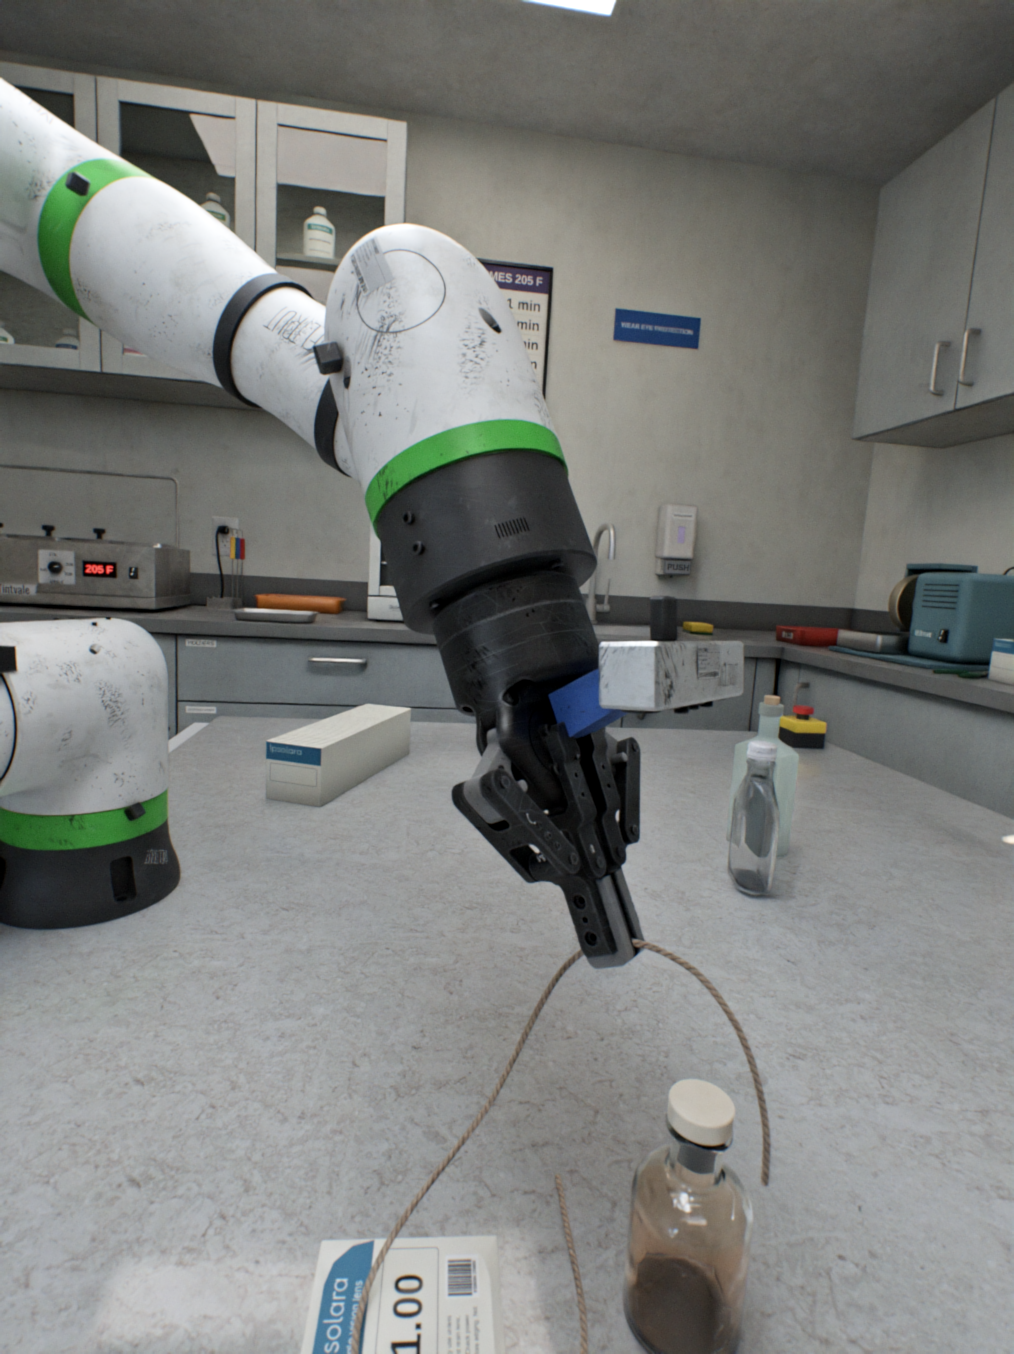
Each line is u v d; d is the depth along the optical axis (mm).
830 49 1805
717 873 769
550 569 316
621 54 1863
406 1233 331
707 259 2336
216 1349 278
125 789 602
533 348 2290
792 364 2426
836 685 1663
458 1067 444
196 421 2184
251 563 2266
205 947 565
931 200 1838
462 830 854
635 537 2433
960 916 698
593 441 2366
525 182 2223
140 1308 292
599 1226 341
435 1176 323
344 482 2271
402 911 643
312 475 2255
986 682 1299
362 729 1009
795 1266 326
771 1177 375
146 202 503
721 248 2337
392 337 319
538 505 308
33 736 513
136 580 1757
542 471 317
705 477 2438
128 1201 340
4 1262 307
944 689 1306
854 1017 521
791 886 746
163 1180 352
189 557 2039
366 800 943
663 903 689
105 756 585
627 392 2359
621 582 2448
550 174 2230
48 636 554
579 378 2331
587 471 2377
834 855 841
